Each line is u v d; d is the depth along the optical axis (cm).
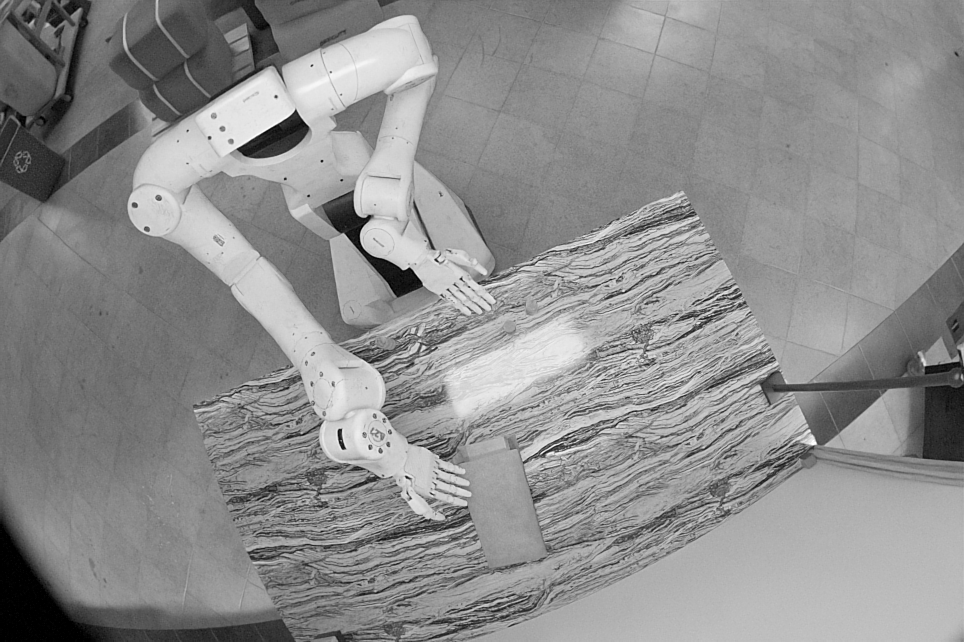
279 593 76.8
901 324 179.8
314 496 86.1
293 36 195.5
